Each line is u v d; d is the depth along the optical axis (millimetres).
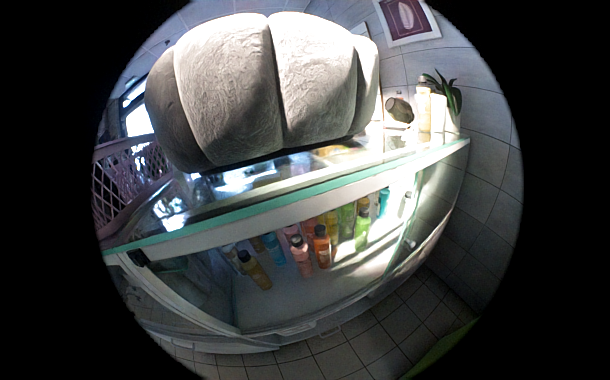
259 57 94
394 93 650
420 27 230
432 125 319
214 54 74
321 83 128
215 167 182
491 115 170
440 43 211
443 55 244
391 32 396
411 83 510
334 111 154
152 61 557
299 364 337
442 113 279
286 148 200
